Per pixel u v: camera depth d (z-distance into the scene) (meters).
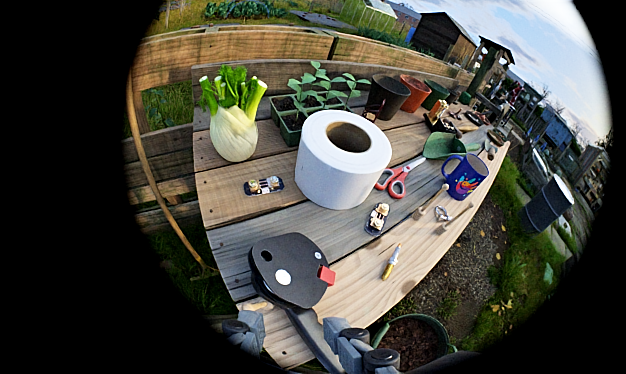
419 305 0.822
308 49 0.568
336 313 0.187
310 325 0.143
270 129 0.422
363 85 0.742
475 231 1.445
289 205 0.308
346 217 0.328
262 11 5.469
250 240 0.226
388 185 0.426
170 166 0.429
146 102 0.972
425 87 0.771
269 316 0.148
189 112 1.243
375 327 0.564
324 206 0.325
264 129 0.413
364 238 0.306
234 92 0.248
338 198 0.309
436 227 0.376
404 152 0.546
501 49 2.589
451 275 1.042
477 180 0.415
